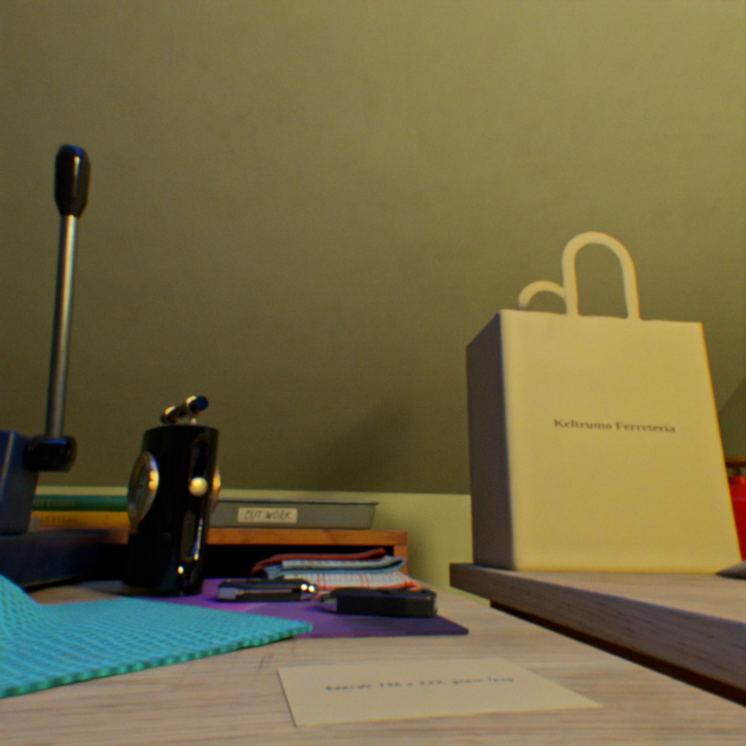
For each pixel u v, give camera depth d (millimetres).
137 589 478
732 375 1259
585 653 276
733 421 1292
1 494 440
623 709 189
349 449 1331
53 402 476
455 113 850
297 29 766
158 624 315
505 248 1007
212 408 1212
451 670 234
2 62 770
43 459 465
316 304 1055
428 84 821
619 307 1112
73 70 781
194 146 855
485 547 665
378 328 1103
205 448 505
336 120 844
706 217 997
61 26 748
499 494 628
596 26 791
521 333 652
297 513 749
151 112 820
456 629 323
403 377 1193
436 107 843
